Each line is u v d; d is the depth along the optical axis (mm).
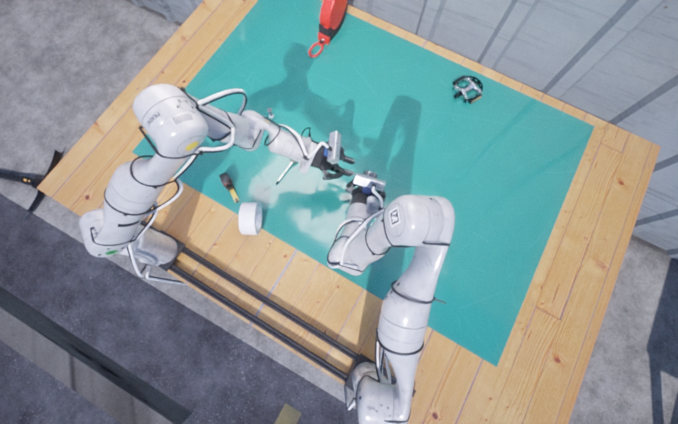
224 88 1279
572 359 1009
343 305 1053
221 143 1213
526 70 1364
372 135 1223
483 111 1252
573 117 1246
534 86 1411
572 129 1231
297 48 1333
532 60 1313
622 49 1120
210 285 1070
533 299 1059
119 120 1240
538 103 1263
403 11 1408
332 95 1271
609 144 1215
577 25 1124
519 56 1326
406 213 540
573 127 1234
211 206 1145
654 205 1666
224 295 1061
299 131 1227
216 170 1182
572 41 1177
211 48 1334
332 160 898
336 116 1245
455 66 1310
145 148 1206
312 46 1321
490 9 1221
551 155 1201
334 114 1248
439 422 961
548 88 1366
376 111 1252
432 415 966
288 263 1090
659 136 1328
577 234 1119
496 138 1220
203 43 1341
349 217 916
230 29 1361
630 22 1018
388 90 1278
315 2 1400
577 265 1090
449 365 1004
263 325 1019
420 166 1188
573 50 1202
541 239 1113
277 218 1132
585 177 1178
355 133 1225
